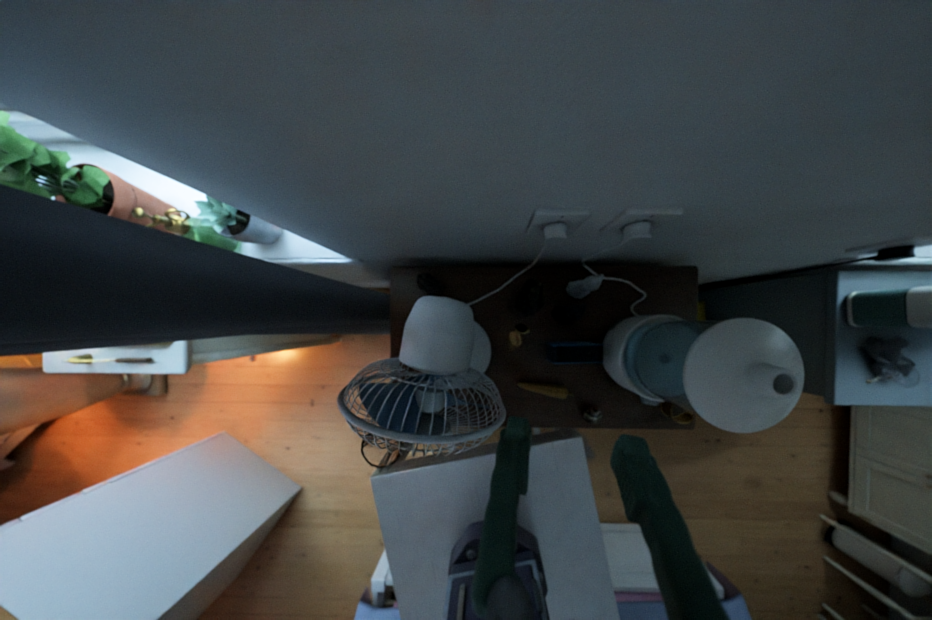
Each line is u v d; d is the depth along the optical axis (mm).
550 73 144
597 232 405
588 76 146
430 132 190
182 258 223
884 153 212
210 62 139
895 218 345
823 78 147
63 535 830
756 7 114
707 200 296
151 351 663
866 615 1382
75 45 131
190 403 1447
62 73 146
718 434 1384
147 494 1031
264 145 205
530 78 147
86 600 759
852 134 191
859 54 133
